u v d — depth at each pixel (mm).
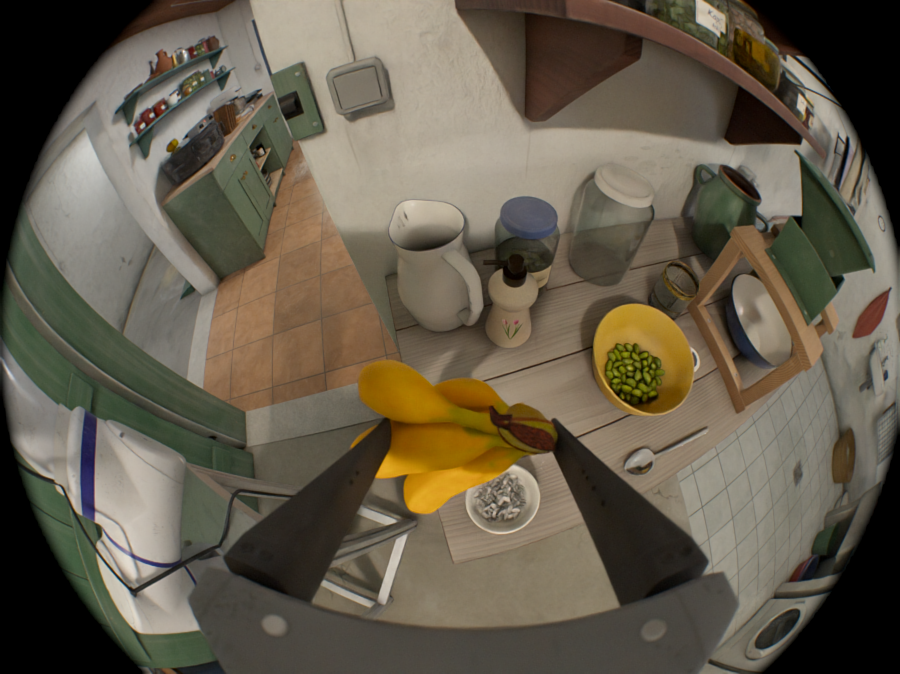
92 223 1229
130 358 665
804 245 211
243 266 1933
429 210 421
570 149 439
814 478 752
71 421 120
